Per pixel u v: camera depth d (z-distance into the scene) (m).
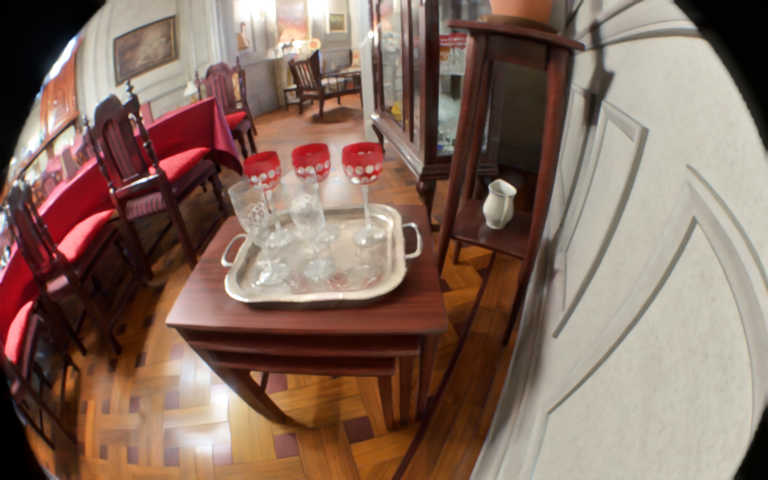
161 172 0.925
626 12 0.164
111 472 0.505
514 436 0.547
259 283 0.530
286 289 0.517
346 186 1.863
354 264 0.559
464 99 0.580
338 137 2.710
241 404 0.827
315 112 3.834
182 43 2.343
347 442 0.754
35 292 0.596
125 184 0.912
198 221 1.693
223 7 1.974
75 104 1.116
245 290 0.516
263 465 0.684
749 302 0.052
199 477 0.618
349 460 0.713
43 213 0.571
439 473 0.677
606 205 0.418
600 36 0.365
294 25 3.960
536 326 0.781
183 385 0.856
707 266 0.115
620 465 0.148
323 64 4.863
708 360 0.092
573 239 0.651
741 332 0.060
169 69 2.436
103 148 0.726
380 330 0.453
